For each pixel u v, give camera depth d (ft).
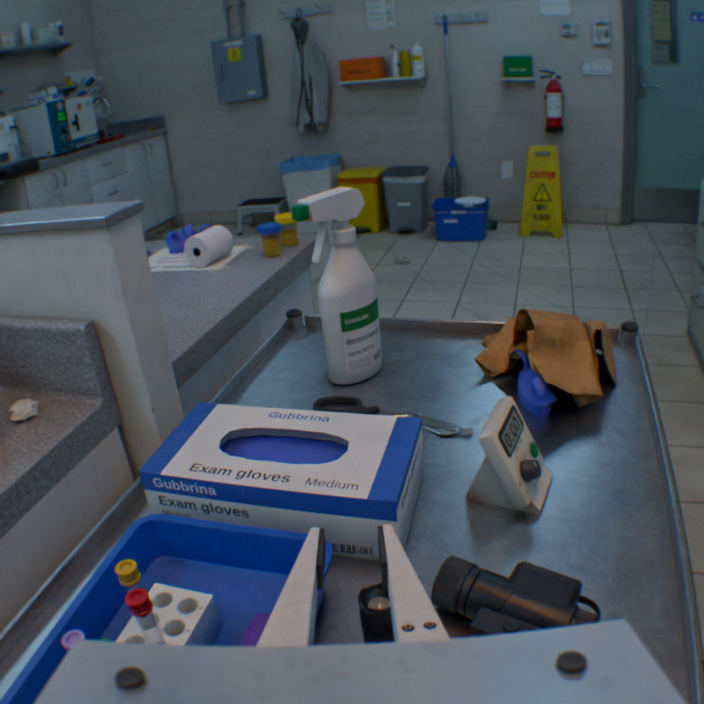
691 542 5.068
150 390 2.373
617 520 1.686
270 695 0.351
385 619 1.153
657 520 1.658
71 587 1.627
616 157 13.704
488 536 1.700
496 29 13.261
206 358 2.894
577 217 14.594
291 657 0.391
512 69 13.190
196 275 3.701
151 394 2.380
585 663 0.352
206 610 1.398
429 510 1.829
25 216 2.283
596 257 12.246
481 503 1.832
